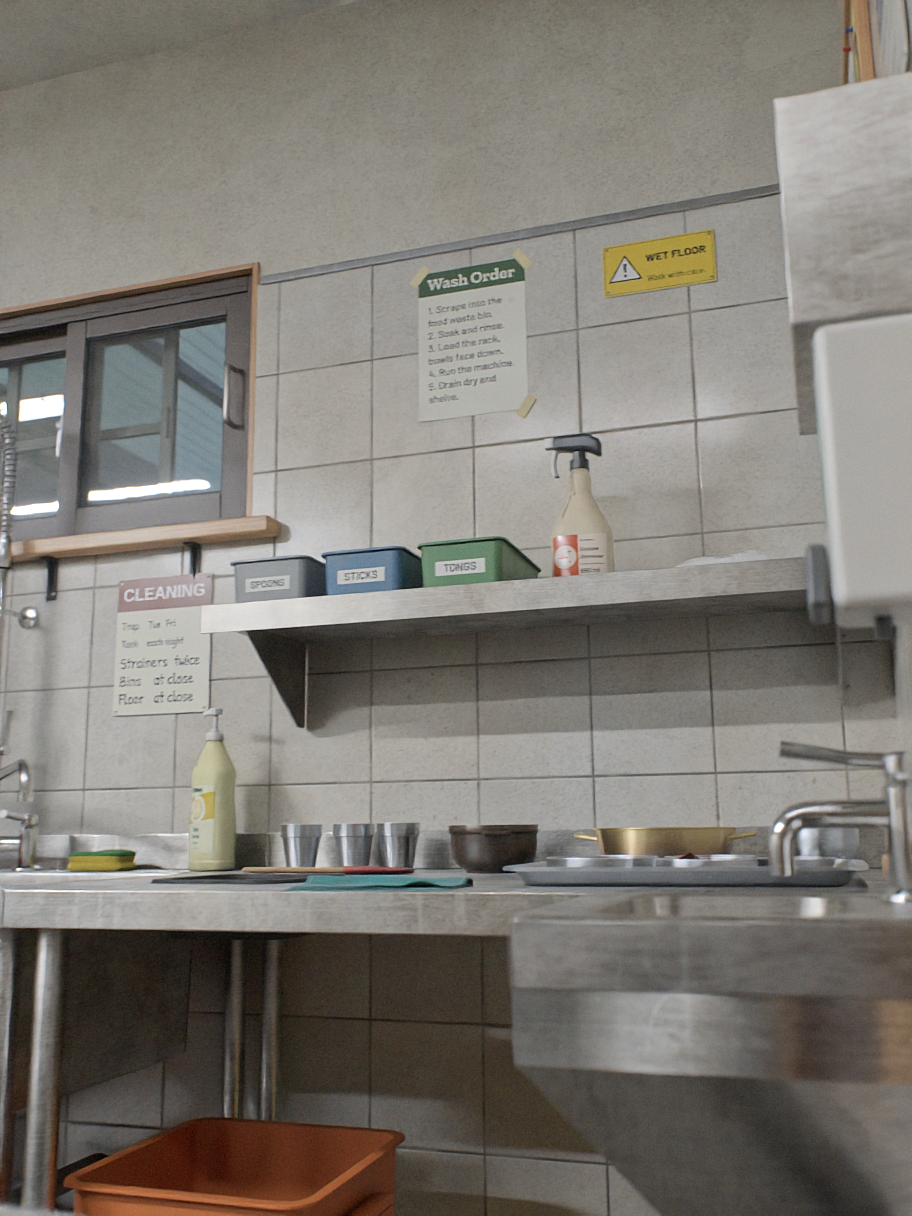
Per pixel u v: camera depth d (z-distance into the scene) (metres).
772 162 1.977
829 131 0.902
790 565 1.564
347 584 1.787
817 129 0.905
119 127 2.460
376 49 2.285
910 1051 0.700
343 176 2.253
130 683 2.179
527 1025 0.776
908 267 0.862
